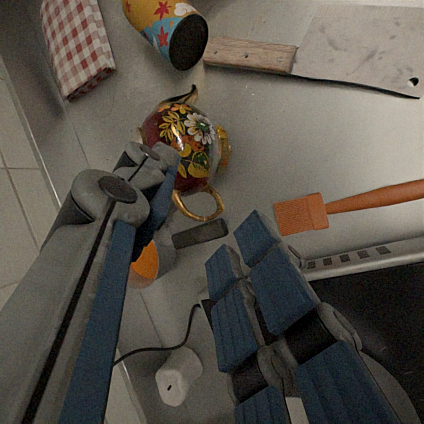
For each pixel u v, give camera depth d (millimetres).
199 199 395
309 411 56
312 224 307
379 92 262
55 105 493
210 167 279
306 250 328
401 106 255
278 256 87
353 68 262
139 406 413
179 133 250
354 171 286
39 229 398
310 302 67
